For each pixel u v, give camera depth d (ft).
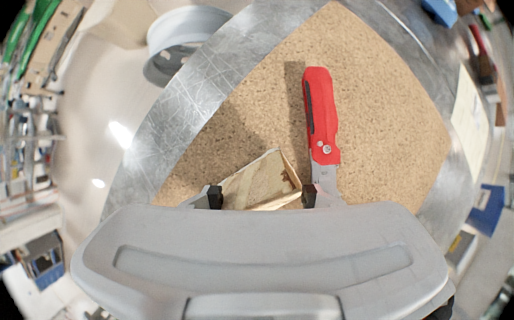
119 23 1.905
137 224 0.245
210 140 0.673
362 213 0.277
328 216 0.280
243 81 0.647
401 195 0.672
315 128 0.589
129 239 0.209
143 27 2.643
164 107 0.673
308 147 0.652
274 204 0.502
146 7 2.327
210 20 1.658
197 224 0.265
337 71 0.629
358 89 0.633
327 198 0.384
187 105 0.670
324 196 0.393
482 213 1.727
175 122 0.679
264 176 0.463
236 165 0.680
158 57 2.300
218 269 0.192
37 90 1.873
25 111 1.633
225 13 1.759
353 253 0.197
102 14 1.396
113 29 1.920
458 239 2.218
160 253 0.199
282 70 0.638
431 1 0.398
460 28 0.495
